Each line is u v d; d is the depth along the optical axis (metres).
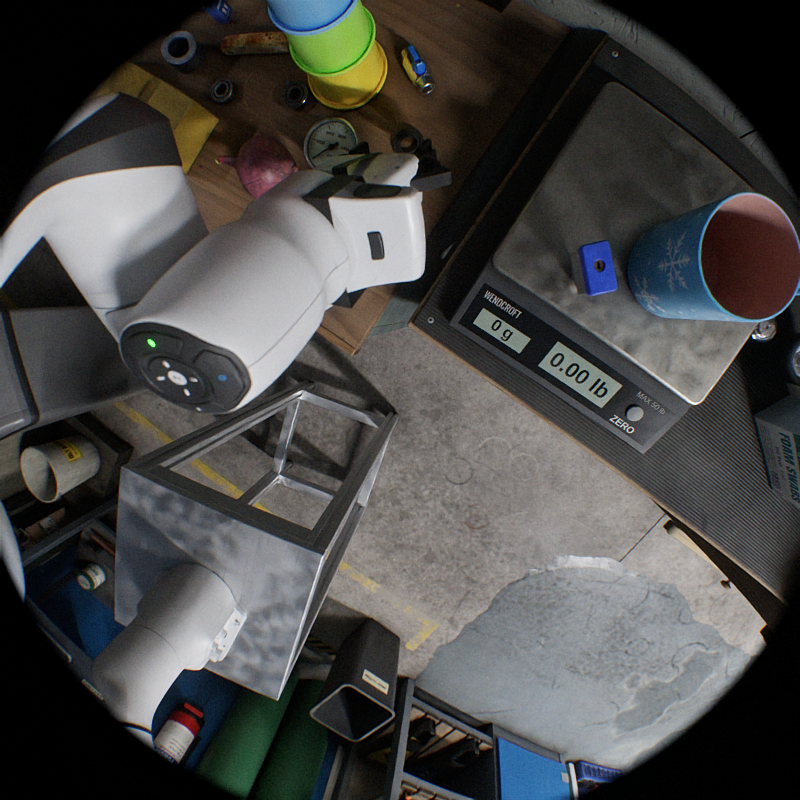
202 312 0.174
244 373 0.193
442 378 1.407
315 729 1.549
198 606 0.575
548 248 0.367
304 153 0.429
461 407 1.421
